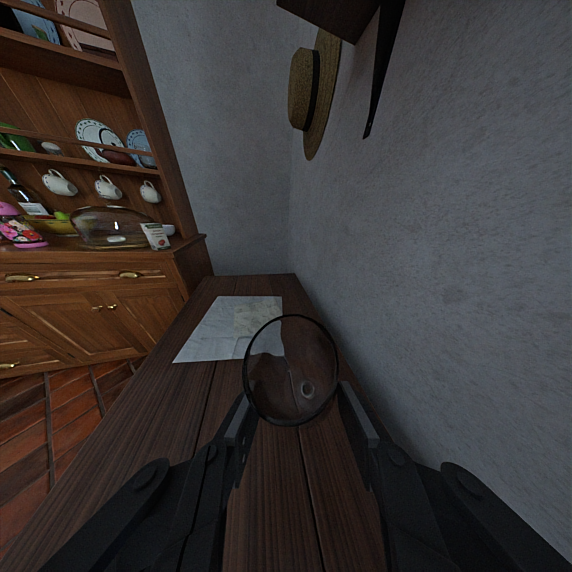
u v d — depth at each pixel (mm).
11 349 710
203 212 1005
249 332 372
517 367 151
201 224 1042
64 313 683
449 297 202
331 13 291
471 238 178
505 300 156
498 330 162
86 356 844
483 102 162
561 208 124
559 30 120
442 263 207
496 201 157
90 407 769
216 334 372
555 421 133
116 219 895
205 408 241
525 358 146
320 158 557
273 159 947
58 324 704
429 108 211
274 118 844
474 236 175
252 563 138
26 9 429
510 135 146
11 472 576
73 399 796
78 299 665
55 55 487
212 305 475
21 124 637
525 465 150
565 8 118
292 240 1093
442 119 197
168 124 752
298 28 694
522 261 144
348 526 158
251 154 904
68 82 605
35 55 494
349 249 417
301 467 192
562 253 125
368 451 54
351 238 405
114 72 532
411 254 249
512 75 143
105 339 817
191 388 262
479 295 174
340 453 206
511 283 151
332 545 149
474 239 175
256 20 656
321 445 212
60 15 445
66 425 706
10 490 542
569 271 123
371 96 291
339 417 243
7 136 560
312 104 500
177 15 601
